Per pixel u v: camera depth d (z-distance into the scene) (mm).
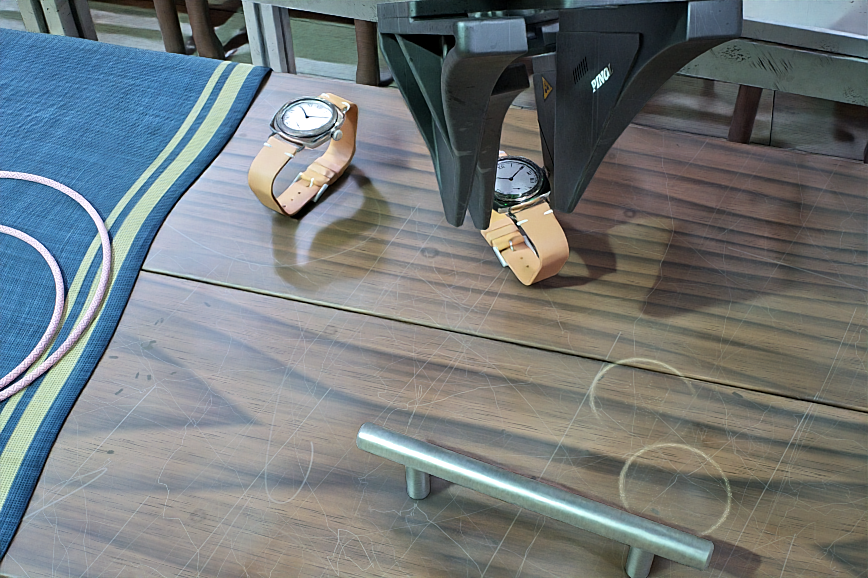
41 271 565
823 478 471
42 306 548
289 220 587
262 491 473
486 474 436
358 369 518
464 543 454
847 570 441
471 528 459
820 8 678
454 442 488
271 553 453
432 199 596
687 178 603
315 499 470
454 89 338
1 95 668
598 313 538
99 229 580
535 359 519
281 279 558
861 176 601
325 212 591
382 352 524
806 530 454
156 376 518
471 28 301
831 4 680
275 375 516
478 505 466
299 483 476
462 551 452
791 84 700
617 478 474
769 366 513
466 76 329
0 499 471
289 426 496
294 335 533
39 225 589
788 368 512
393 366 518
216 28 1996
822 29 663
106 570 449
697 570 443
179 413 503
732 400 500
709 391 504
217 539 458
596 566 445
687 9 319
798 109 1799
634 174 606
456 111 351
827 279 549
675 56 344
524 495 431
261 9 1263
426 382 512
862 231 572
